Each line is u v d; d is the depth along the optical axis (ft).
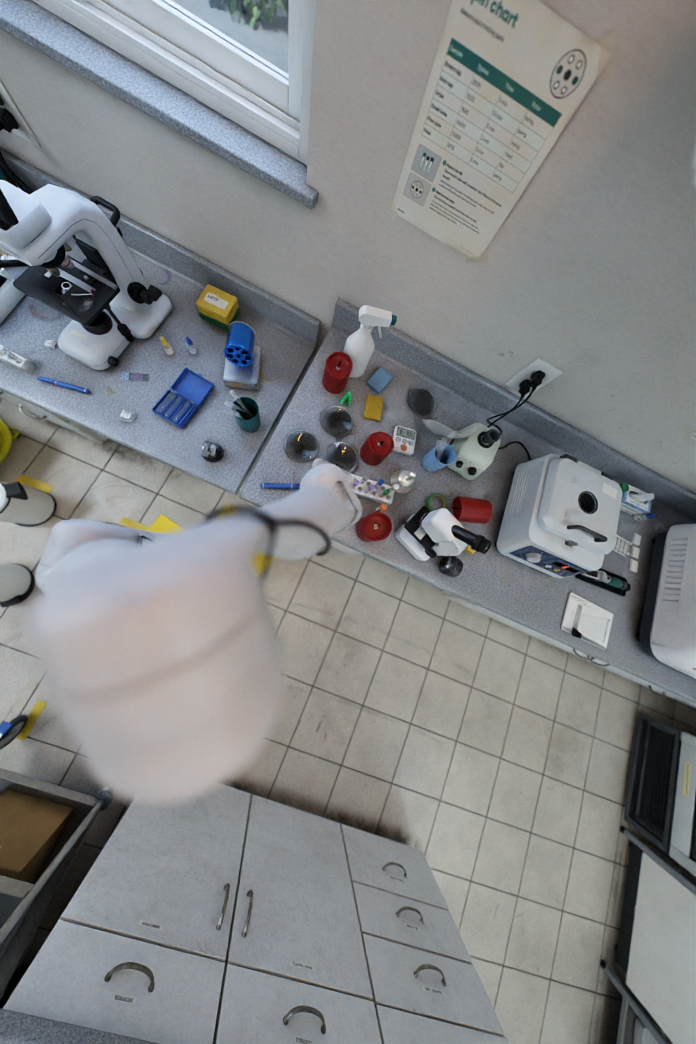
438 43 1.377
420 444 3.107
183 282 3.305
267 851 3.685
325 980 2.755
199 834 3.540
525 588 3.061
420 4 1.306
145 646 0.347
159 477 5.271
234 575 0.441
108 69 1.936
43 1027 1.904
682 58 1.188
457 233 2.005
